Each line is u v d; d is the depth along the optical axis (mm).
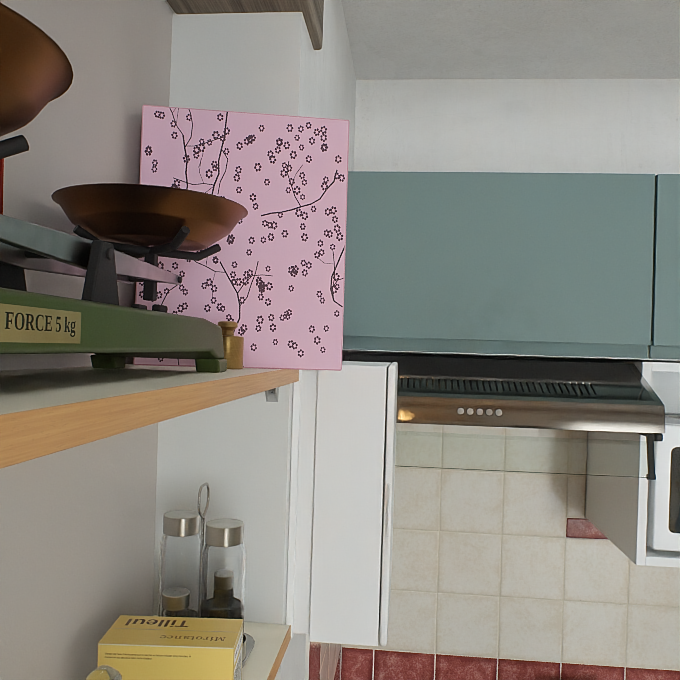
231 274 777
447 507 1714
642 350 1303
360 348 1355
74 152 656
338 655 1664
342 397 900
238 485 894
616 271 1293
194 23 905
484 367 1346
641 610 1665
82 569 699
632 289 1290
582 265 1300
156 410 381
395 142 1743
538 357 1703
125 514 806
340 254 794
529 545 1693
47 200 610
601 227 1297
